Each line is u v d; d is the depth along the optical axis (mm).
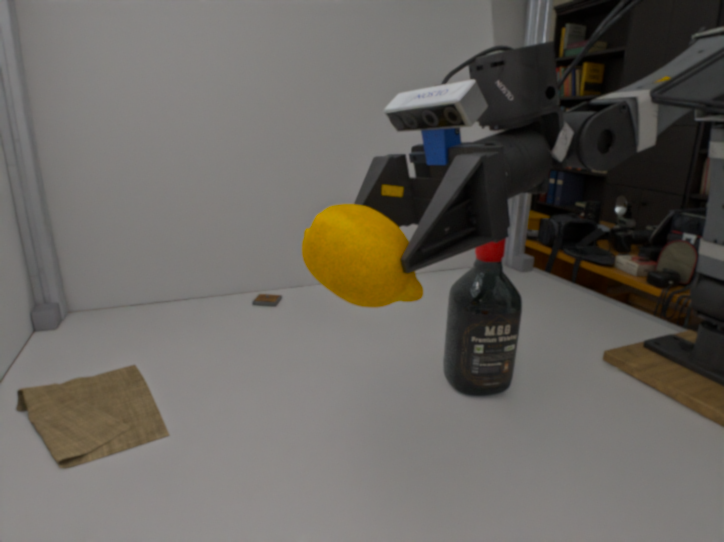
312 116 904
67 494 421
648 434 522
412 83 961
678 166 2787
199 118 829
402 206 420
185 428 524
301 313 858
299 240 971
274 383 622
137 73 770
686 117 2704
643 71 2950
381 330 791
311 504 421
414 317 848
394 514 411
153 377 629
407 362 684
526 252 2537
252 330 783
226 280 937
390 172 404
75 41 723
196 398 583
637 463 475
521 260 1122
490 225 336
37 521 389
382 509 416
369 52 908
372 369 663
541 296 964
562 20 3688
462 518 407
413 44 936
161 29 764
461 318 571
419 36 936
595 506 419
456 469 468
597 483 448
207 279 922
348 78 908
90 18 721
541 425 539
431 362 685
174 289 903
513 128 424
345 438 514
